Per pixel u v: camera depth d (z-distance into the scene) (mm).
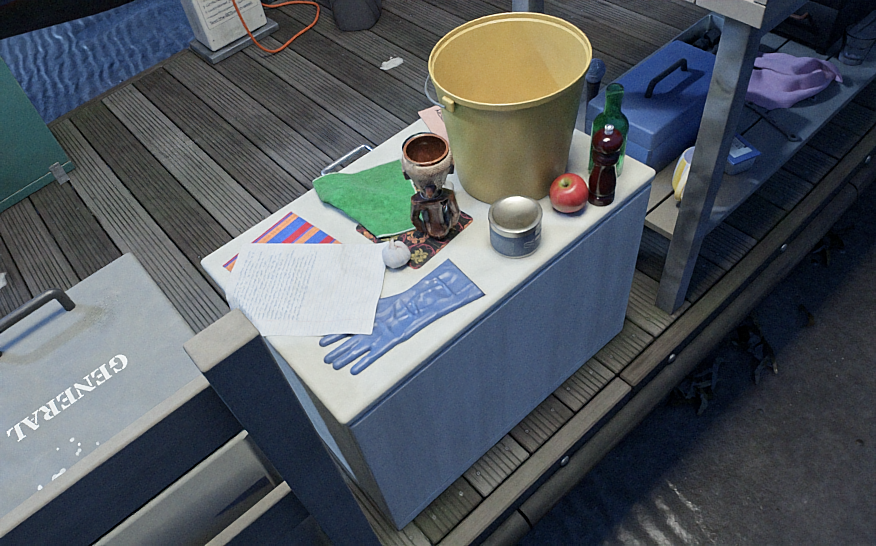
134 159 2363
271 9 2932
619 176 1210
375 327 1065
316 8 2876
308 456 741
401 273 1138
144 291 934
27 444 798
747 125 1636
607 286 1376
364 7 2623
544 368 1406
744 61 1059
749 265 1682
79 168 2380
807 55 1784
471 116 1039
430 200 1094
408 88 2396
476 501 1400
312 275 1162
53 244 2135
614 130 1068
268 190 2148
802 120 1622
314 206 1281
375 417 1027
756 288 1713
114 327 899
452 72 1181
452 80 1189
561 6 2597
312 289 1142
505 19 1160
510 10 2630
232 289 1171
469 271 1118
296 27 2795
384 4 2809
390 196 1239
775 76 1693
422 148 1072
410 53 2540
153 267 1996
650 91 1513
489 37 1179
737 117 1175
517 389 1370
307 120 2362
